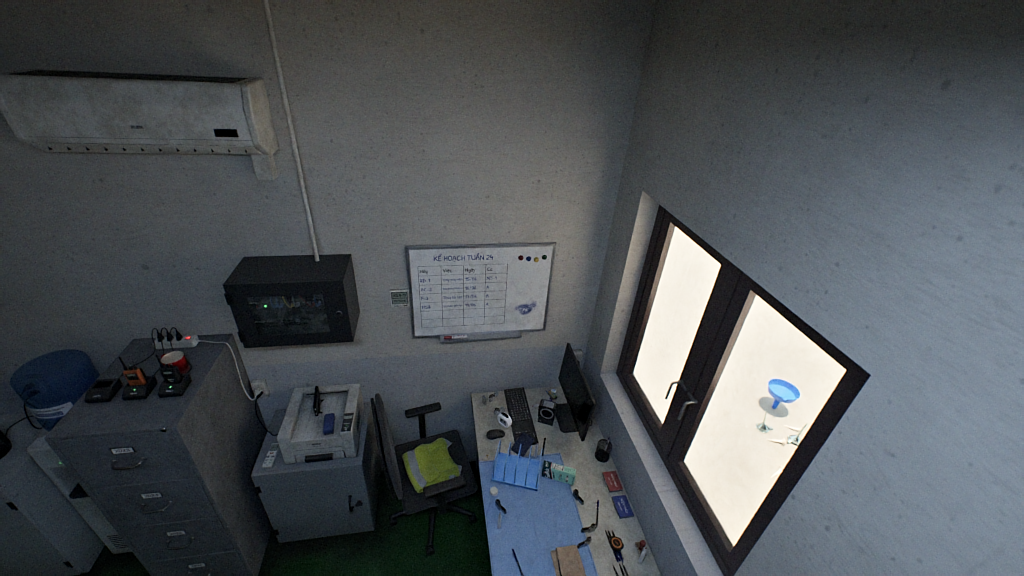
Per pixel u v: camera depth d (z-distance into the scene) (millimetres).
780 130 1176
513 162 2044
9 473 2033
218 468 2080
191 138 1590
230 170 1856
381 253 2180
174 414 1812
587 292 2531
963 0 766
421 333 2474
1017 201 706
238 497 2271
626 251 2145
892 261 902
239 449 2303
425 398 2770
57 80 1452
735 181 1358
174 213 1912
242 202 1935
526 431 2514
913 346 868
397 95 1809
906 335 880
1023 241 700
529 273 2379
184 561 2243
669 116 1716
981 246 754
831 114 1026
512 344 2649
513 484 2226
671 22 1677
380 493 2937
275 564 2527
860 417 983
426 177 2013
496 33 1749
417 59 1751
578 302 2560
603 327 2478
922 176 841
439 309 2407
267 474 2246
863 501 983
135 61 1602
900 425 898
